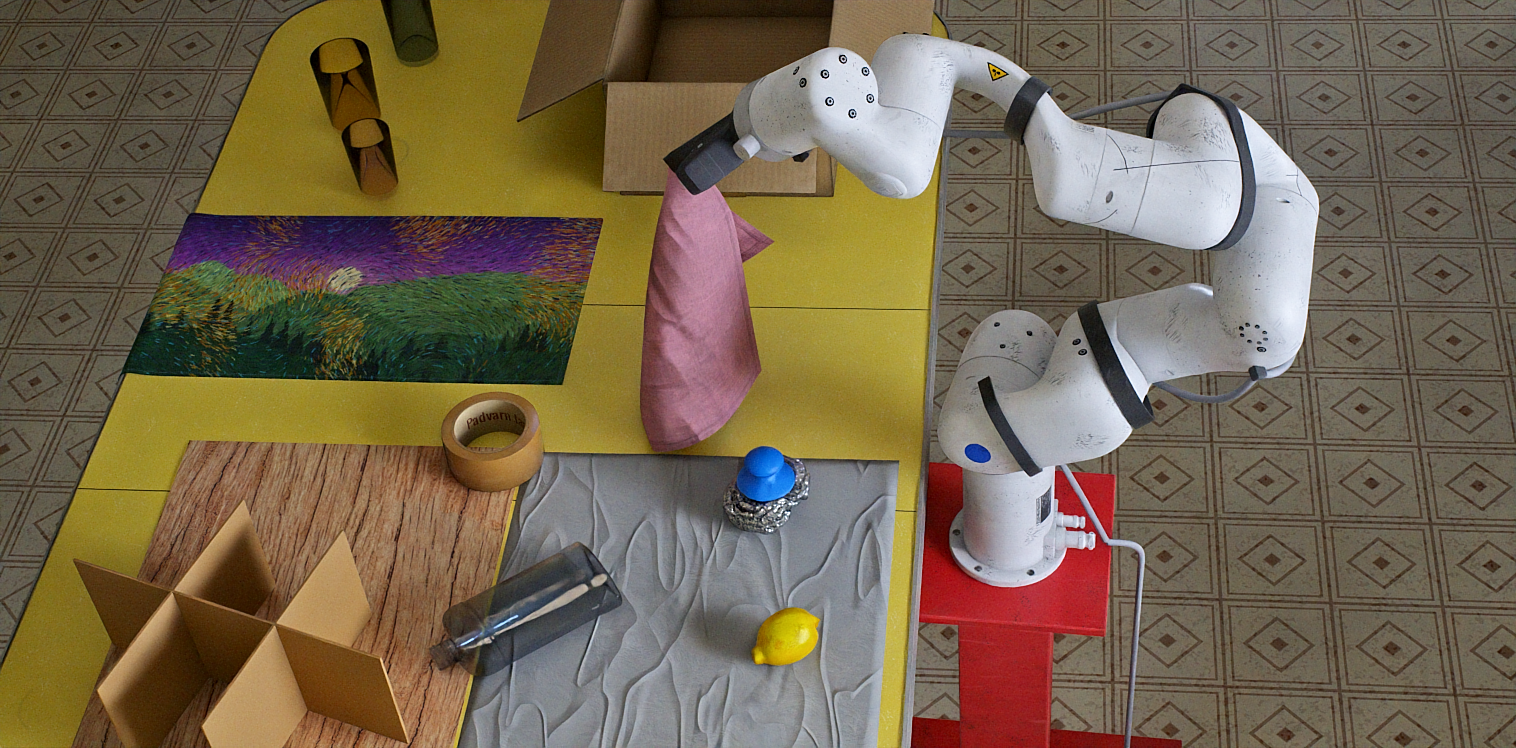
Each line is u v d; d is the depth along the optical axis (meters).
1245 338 1.896
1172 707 2.945
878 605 2.143
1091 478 2.373
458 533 2.252
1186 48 3.947
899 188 1.852
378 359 2.444
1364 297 3.464
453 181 2.654
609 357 2.418
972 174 3.750
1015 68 1.854
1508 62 3.846
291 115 2.773
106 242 3.807
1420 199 3.615
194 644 2.106
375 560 2.235
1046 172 1.837
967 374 2.072
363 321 2.490
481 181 2.650
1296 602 3.052
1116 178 1.824
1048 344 2.103
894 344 2.397
